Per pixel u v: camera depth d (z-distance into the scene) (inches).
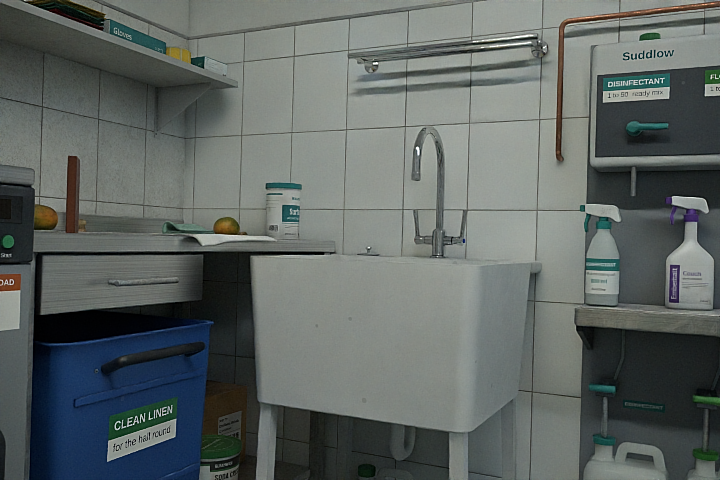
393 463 81.57
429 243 77.03
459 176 78.48
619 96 66.17
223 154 93.28
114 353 53.01
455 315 53.77
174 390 59.62
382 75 82.95
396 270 55.82
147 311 90.43
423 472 79.89
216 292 93.46
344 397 58.48
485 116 77.24
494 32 76.92
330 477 85.29
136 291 55.03
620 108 66.13
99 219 81.71
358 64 84.40
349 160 84.76
